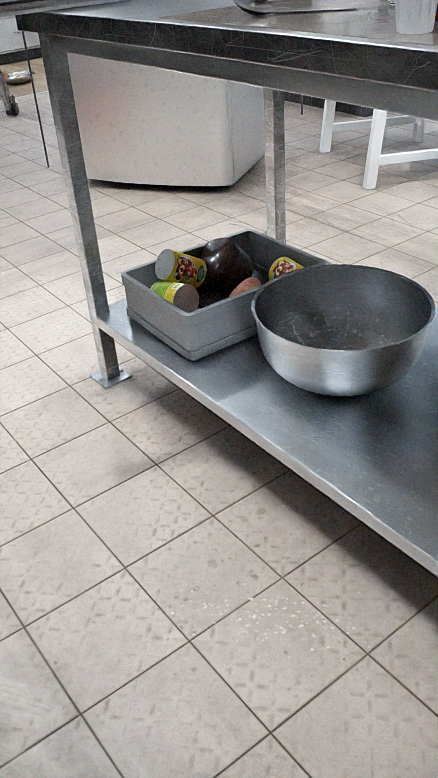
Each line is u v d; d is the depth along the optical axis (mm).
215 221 2761
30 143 3980
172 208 2916
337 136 3674
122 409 1745
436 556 1037
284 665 1124
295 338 1528
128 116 2932
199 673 1122
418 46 695
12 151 3862
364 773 970
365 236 2544
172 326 1534
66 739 1041
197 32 947
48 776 995
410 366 1316
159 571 1305
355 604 1214
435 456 1223
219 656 1146
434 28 789
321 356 1249
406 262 2341
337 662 1122
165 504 1454
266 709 1062
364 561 1292
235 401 1400
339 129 3389
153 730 1045
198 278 1699
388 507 1128
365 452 1245
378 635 1158
